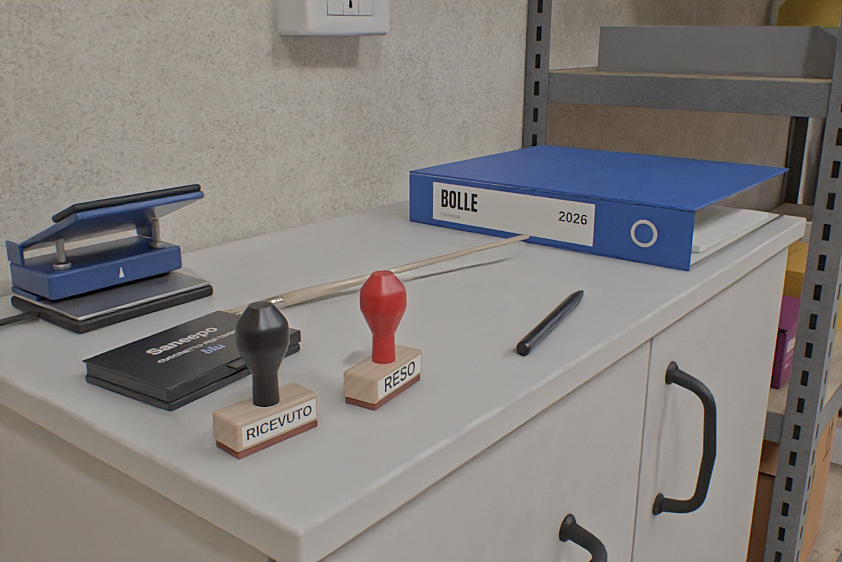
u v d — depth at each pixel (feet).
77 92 2.210
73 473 1.604
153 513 1.438
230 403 1.520
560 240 2.609
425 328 1.908
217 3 2.506
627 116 4.903
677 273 2.351
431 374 1.652
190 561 1.394
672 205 2.358
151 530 1.456
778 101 3.249
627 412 2.112
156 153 2.434
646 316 2.000
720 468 2.907
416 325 1.928
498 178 2.787
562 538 1.914
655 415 2.281
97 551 1.615
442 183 2.853
